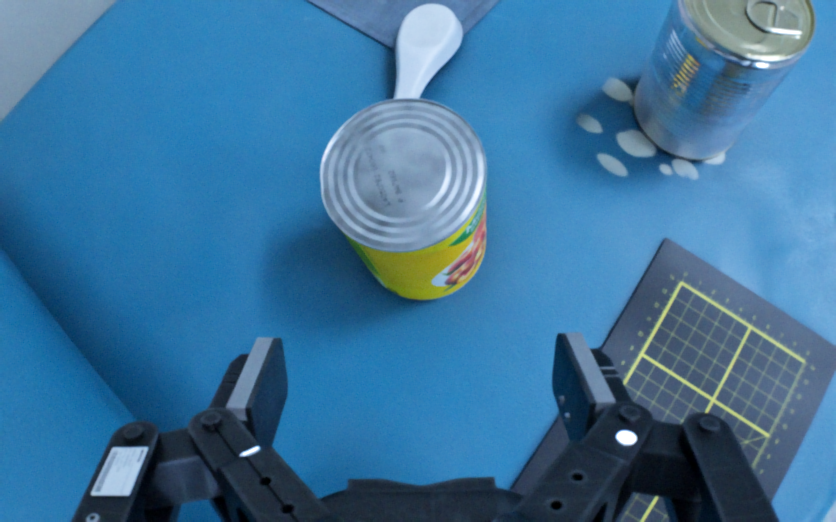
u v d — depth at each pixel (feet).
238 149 1.265
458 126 0.841
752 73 0.811
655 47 0.998
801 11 0.810
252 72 1.327
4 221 1.303
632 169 1.134
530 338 1.060
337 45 1.318
